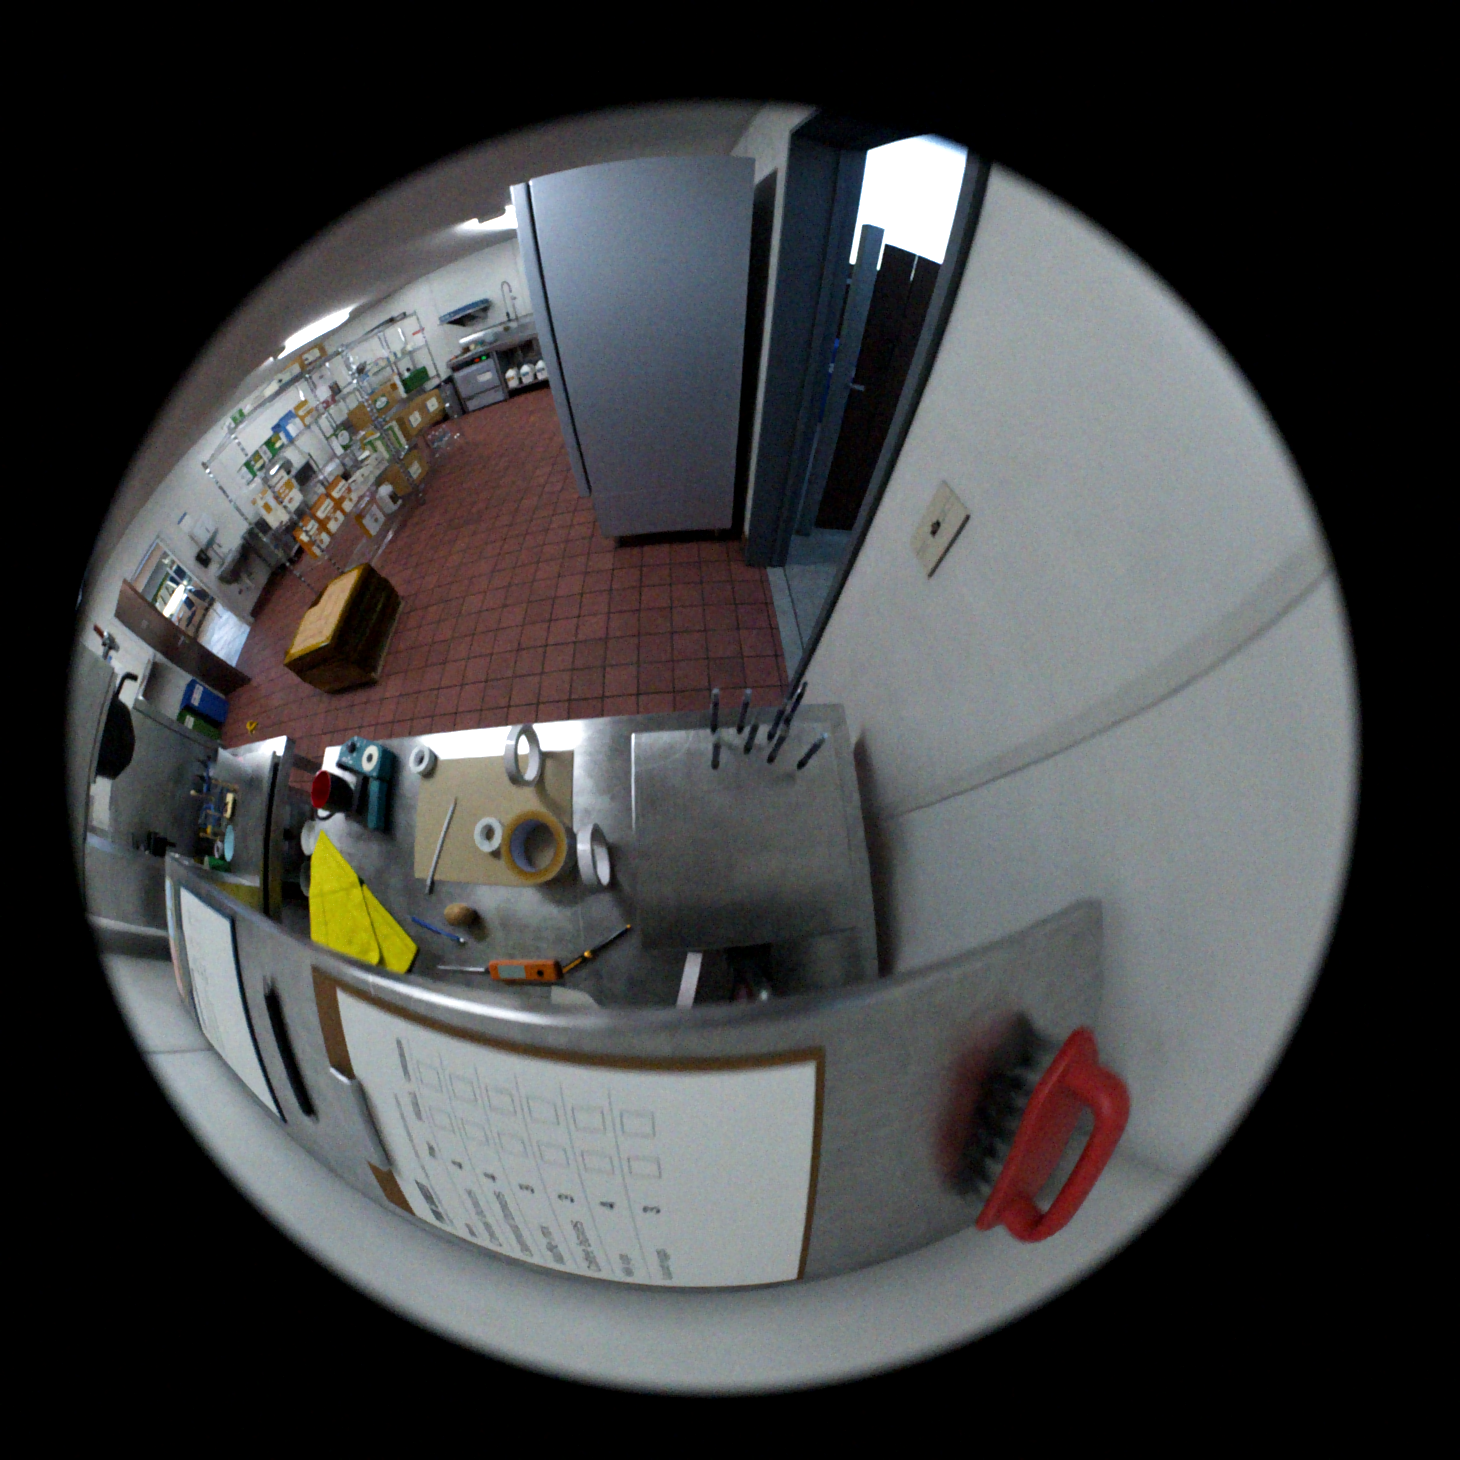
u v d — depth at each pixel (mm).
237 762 452
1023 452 196
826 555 1916
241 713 1569
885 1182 94
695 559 1877
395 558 1993
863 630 650
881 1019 133
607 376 933
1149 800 142
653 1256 69
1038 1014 124
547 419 2645
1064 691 232
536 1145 100
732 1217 87
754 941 451
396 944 471
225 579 1298
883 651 584
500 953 492
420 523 2121
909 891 526
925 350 233
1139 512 106
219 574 1178
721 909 464
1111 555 148
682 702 1601
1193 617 88
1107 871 178
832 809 509
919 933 483
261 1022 86
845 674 763
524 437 2516
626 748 608
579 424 1124
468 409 2958
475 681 1629
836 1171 101
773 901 468
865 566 598
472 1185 79
